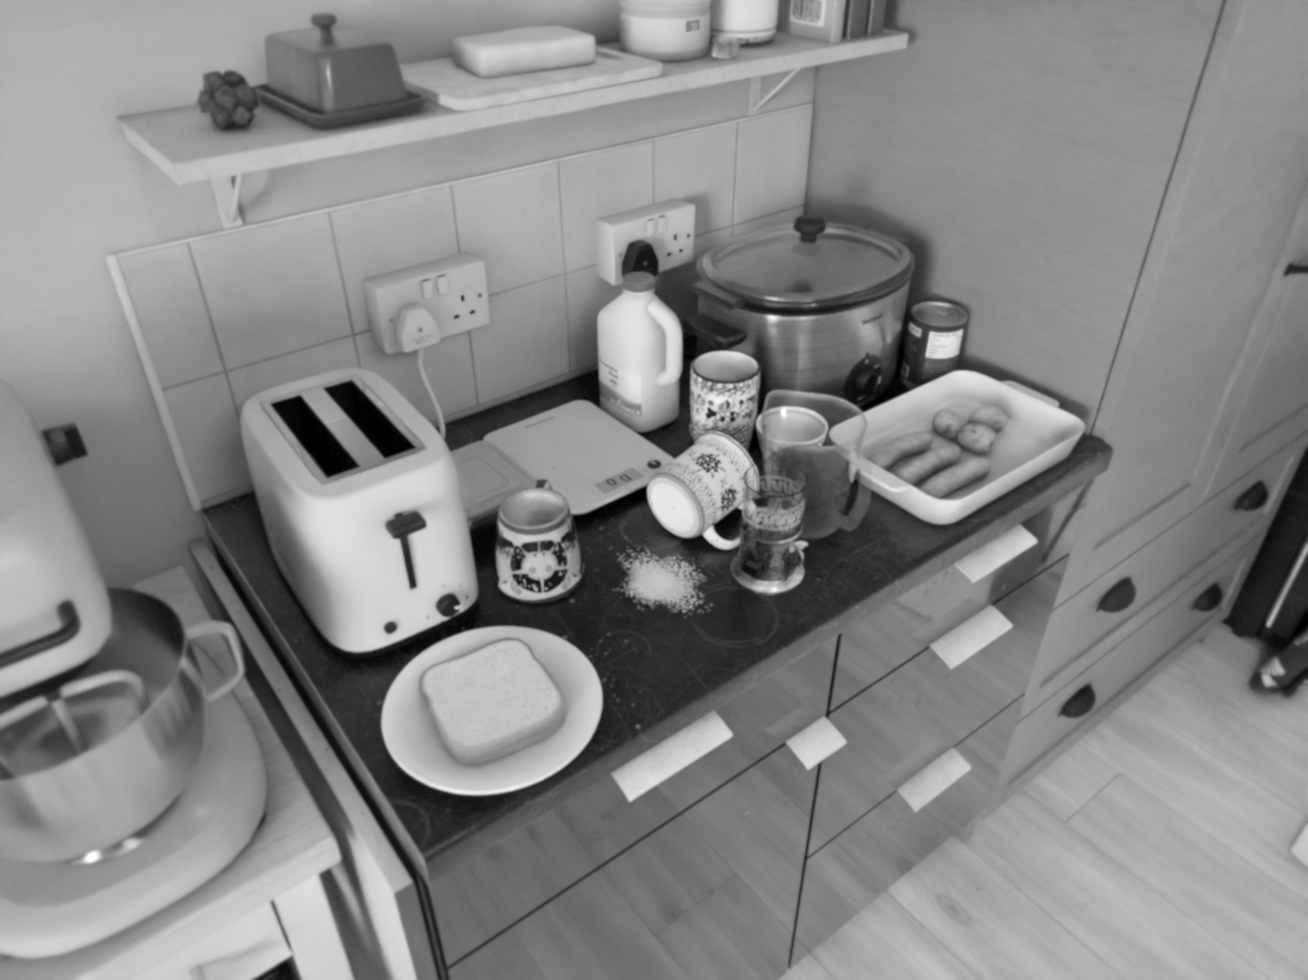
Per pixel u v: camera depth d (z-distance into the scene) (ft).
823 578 3.413
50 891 2.416
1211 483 5.373
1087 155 3.774
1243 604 7.159
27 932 2.344
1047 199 3.973
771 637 3.169
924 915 5.523
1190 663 7.143
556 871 3.009
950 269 4.485
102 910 2.388
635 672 3.045
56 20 2.823
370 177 3.610
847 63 4.545
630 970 3.658
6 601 1.975
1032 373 4.326
